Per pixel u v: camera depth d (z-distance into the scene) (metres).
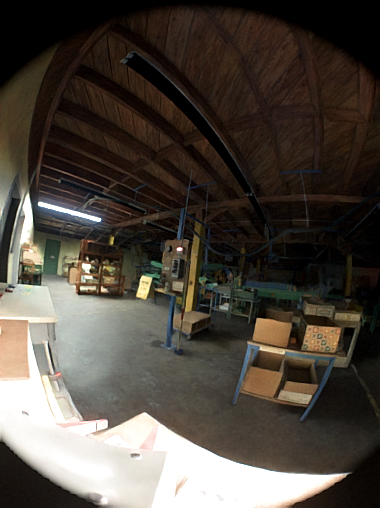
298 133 1.281
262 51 0.349
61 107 0.747
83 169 2.444
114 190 3.197
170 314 2.231
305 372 1.034
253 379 1.015
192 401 1.079
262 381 0.970
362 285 5.438
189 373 1.563
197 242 3.640
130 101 0.998
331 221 3.058
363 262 6.246
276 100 0.912
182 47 0.421
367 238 4.120
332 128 0.931
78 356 1.349
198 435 0.669
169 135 1.571
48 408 0.207
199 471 0.104
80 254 4.397
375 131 0.511
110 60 0.430
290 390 0.819
